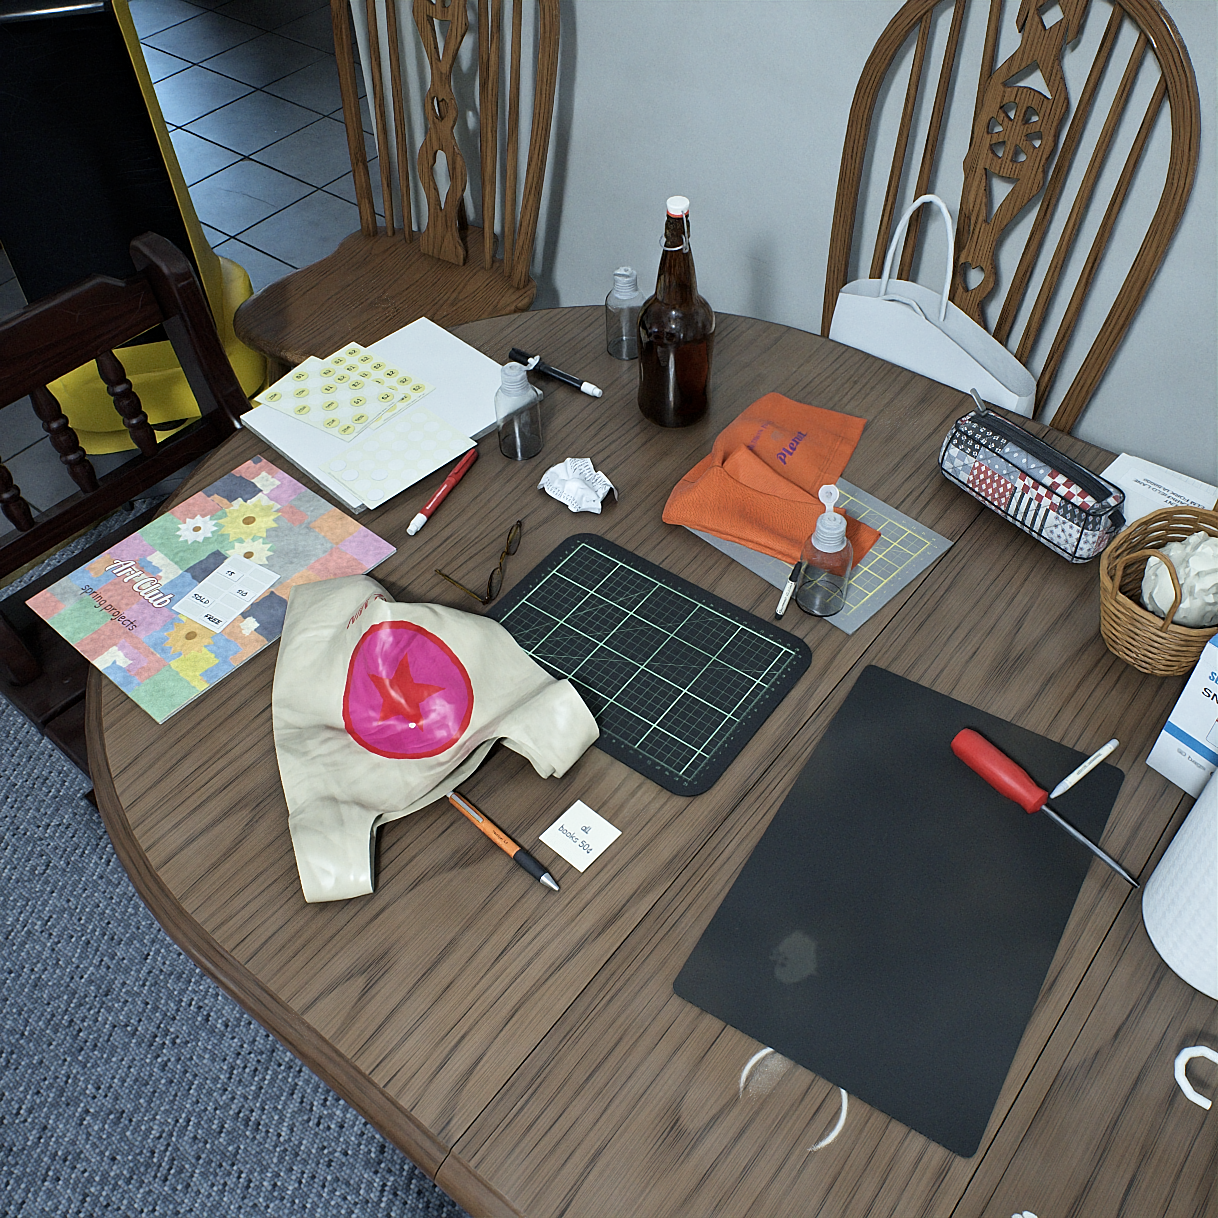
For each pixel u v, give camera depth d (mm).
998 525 1283
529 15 2089
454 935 981
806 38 1781
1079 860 1009
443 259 2223
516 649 1176
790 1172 852
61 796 1986
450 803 1067
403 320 2108
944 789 1060
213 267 2333
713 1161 859
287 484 1353
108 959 1789
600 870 1018
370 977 959
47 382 1526
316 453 1377
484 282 2170
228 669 1173
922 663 1159
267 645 1197
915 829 1033
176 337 1635
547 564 1258
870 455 1364
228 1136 1612
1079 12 1436
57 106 1866
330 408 1427
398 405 1429
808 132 1876
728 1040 917
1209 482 1803
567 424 1416
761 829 1041
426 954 971
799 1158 858
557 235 2383
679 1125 876
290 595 1232
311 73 3800
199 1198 1560
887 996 934
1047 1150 857
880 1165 854
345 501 1337
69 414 2266
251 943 982
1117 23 1423
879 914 981
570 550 1271
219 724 1133
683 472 1354
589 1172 856
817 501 1289
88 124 1898
